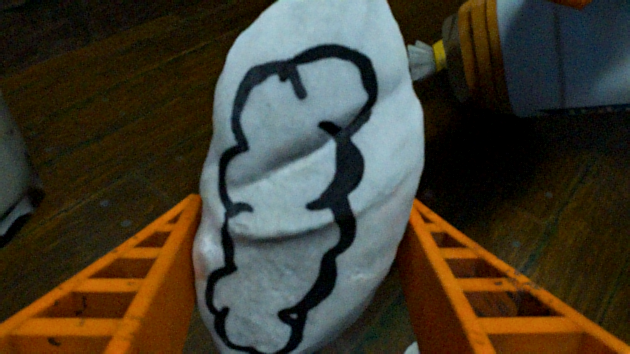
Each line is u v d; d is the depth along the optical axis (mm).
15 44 398
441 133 394
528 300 84
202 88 414
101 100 392
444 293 84
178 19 499
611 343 70
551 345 74
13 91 392
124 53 445
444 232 106
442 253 96
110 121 374
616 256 314
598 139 405
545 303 80
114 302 84
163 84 414
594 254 314
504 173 365
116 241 293
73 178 328
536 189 354
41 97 389
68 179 327
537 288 84
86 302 83
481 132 399
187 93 407
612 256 314
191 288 109
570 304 285
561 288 293
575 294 290
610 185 364
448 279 87
